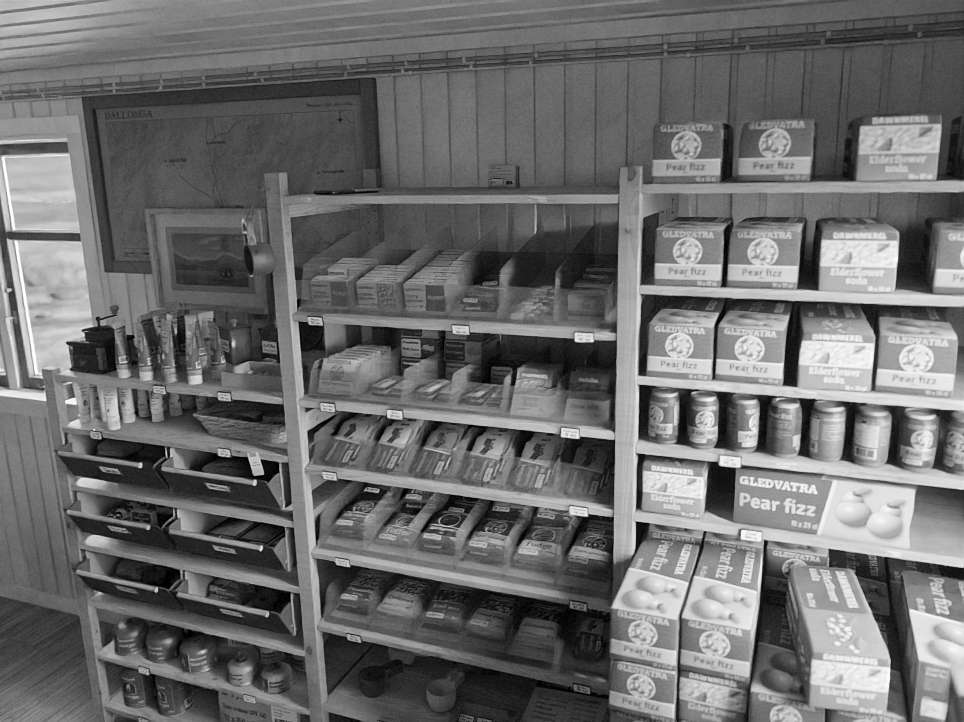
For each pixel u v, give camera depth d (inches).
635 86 82.67
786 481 66.30
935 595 63.63
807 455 66.40
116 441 97.27
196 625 94.79
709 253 63.75
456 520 85.21
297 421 82.38
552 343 92.32
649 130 83.14
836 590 65.01
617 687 64.77
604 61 82.87
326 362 83.05
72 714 109.44
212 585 96.36
